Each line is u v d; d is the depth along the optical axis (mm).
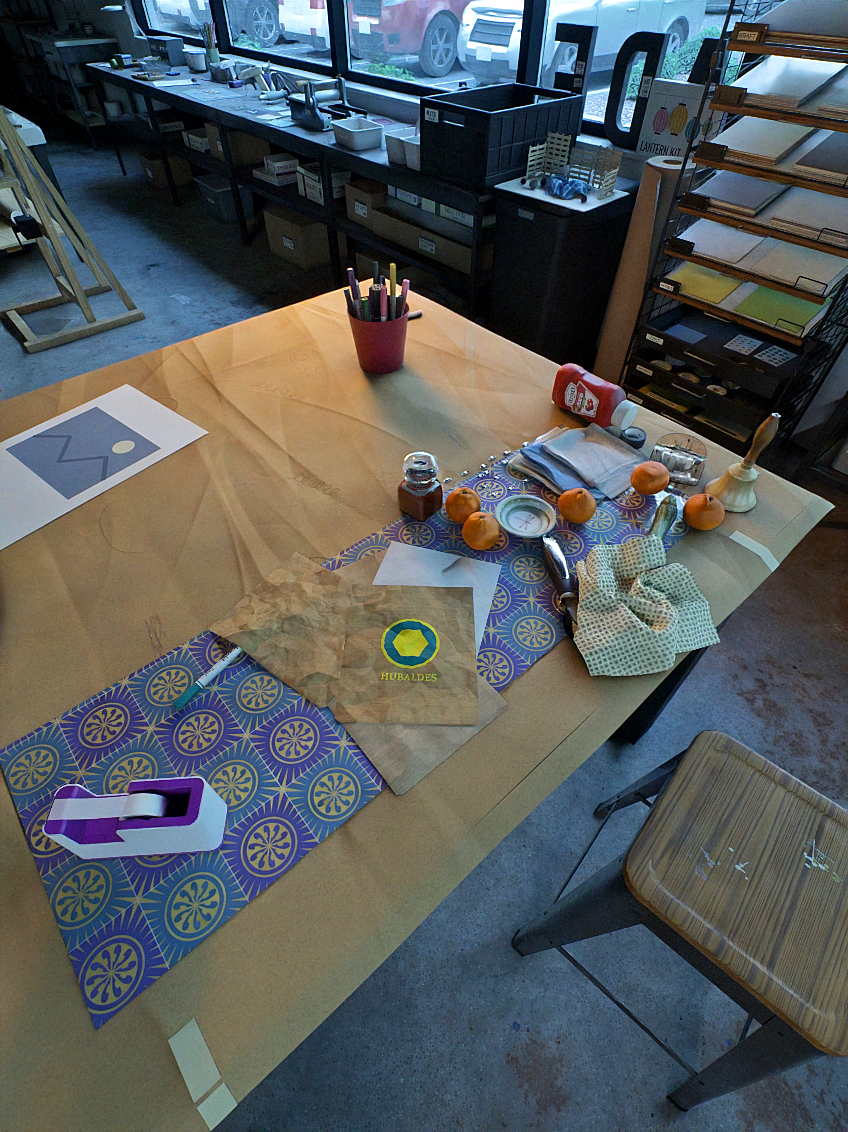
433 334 1320
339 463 996
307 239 3701
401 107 3292
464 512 861
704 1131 1069
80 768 629
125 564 835
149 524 892
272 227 3866
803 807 848
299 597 785
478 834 586
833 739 1593
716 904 762
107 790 613
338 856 570
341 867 563
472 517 835
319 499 932
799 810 845
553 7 7773
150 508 917
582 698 689
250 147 3940
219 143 3959
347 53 3588
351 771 627
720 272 1891
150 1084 457
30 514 905
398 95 3320
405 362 1233
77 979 503
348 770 628
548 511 886
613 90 2413
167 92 3898
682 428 1078
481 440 1042
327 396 1141
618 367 2593
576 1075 1122
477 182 2338
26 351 3076
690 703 1667
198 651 732
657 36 2198
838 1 1550
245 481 963
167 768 629
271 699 686
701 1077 951
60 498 931
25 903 542
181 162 5017
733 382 2059
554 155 2336
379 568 826
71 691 694
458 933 1281
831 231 1645
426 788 616
